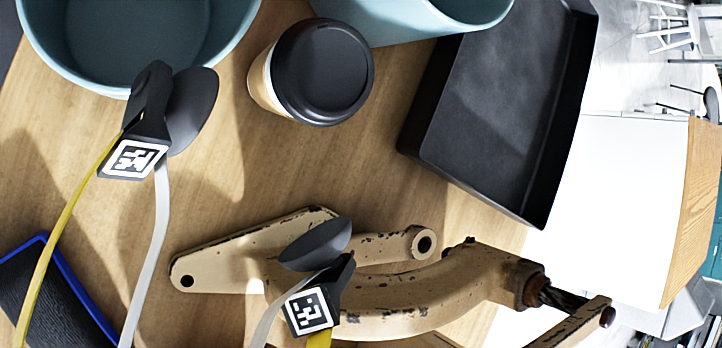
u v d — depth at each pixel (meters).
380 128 0.380
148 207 0.287
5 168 0.227
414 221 0.412
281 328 0.351
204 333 0.316
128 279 0.282
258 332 0.139
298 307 0.167
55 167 0.248
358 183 0.374
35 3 0.153
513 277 0.251
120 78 0.261
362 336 0.222
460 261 0.282
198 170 0.304
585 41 0.503
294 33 0.222
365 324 0.221
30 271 0.208
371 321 0.220
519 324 1.814
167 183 0.128
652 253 1.008
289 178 0.341
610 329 2.564
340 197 0.367
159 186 0.131
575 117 0.480
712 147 1.099
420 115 0.369
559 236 1.346
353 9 0.286
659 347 2.973
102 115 0.263
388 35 0.299
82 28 0.241
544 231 1.407
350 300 0.236
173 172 0.294
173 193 0.296
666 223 0.971
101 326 0.251
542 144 0.503
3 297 0.198
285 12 0.323
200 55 0.274
